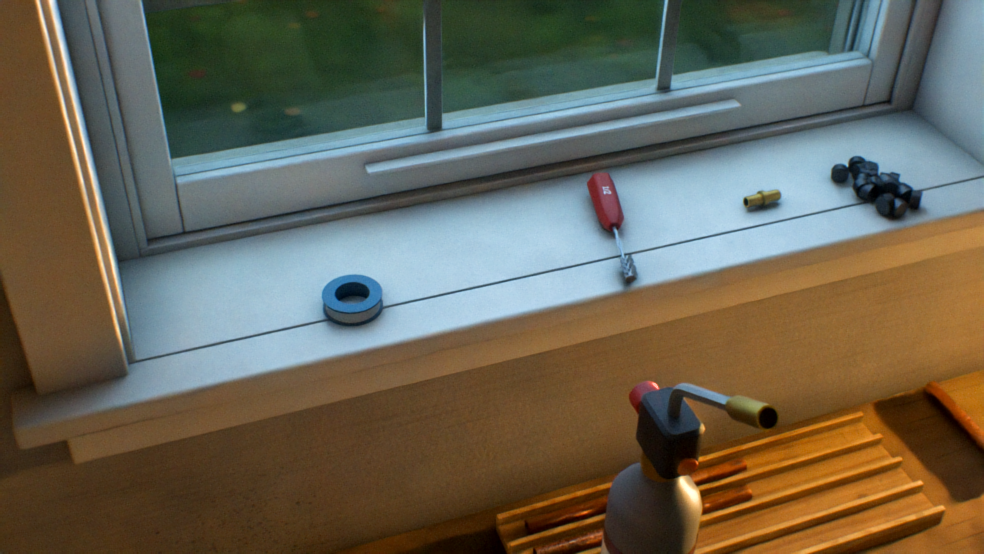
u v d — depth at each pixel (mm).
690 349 1168
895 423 1297
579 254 1049
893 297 1243
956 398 1333
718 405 749
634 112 1150
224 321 961
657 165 1174
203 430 972
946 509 1199
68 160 780
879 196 1112
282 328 956
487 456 1151
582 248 1057
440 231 1072
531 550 1126
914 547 1158
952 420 1304
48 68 738
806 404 1302
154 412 894
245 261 1027
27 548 997
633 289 1013
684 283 1031
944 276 1254
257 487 1056
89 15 884
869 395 1338
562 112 1125
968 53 1180
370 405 1047
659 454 830
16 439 863
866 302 1230
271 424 1016
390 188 1095
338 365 936
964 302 1297
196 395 900
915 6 1201
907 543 1161
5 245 800
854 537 1135
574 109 1130
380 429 1071
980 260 1261
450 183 1122
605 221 1066
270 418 1011
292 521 1101
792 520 1150
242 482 1046
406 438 1091
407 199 1100
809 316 1208
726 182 1152
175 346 934
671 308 1099
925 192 1148
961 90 1201
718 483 1187
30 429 861
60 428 870
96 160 958
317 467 1070
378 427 1068
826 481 1193
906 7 1201
